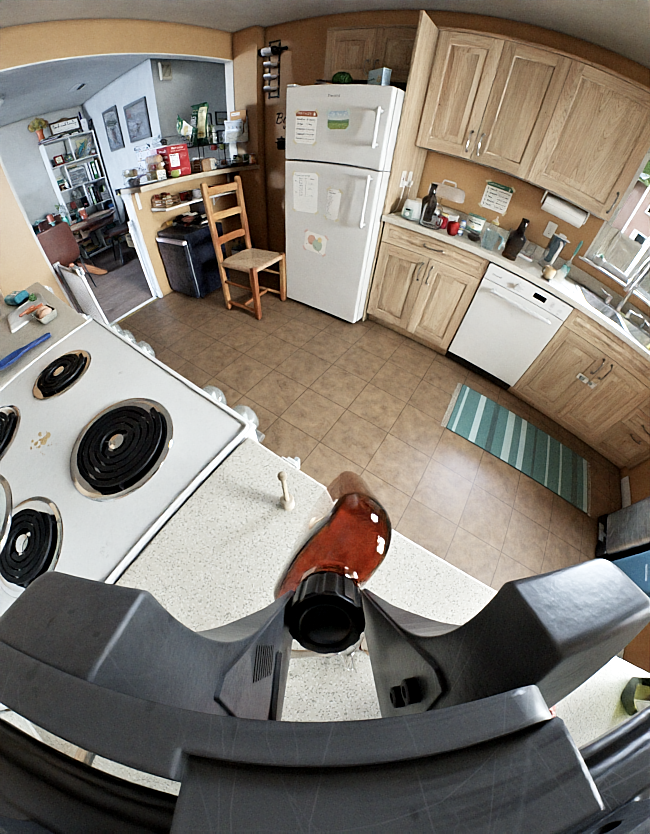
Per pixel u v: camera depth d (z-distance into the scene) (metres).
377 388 1.808
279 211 2.336
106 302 2.262
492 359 1.783
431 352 2.099
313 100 0.930
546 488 1.505
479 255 1.314
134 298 2.296
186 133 1.318
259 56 1.038
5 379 0.483
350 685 0.275
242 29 0.823
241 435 0.457
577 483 1.542
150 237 1.819
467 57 0.607
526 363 1.634
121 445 0.415
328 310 2.167
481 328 1.671
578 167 0.780
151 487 0.391
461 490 1.451
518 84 0.611
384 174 1.200
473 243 1.350
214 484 0.405
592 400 1.474
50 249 1.720
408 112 0.917
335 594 0.094
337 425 1.612
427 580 0.355
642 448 1.379
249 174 2.027
